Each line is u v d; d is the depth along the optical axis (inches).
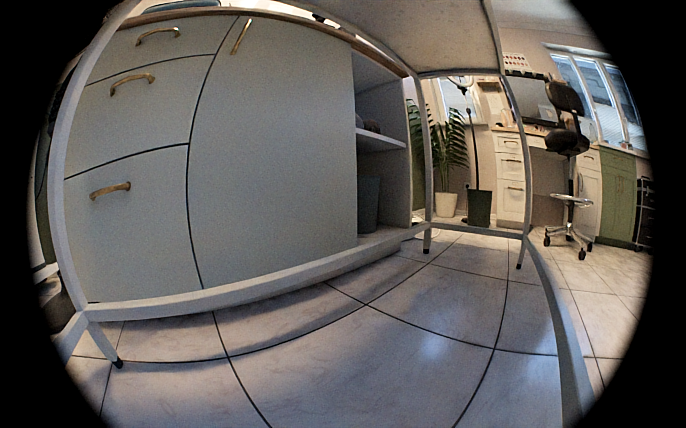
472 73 16.32
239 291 9.01
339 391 6.82
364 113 32.57
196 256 10.23
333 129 16.86
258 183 13.10
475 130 55.72
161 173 7.66
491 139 50.98
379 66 21.67
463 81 54.52
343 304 16.58
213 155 10.41
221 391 4.70
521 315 8.35
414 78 24.18
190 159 9.21
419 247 32.08
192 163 9.39
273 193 14.01
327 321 13.99
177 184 8.80
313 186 16.28
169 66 4.67
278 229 14.61
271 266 14.44
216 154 10.56
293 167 14.83
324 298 17.65
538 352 3.16
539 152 28.65
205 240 10.72
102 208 3.14
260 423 3.37
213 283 11.14
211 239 11.04
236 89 10.21
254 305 15.36
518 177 34.00
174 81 5.91
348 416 4.82
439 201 62.41
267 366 8.27
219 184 11.10
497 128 35.61
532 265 15.94
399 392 6.24
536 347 3.76
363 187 25.49
